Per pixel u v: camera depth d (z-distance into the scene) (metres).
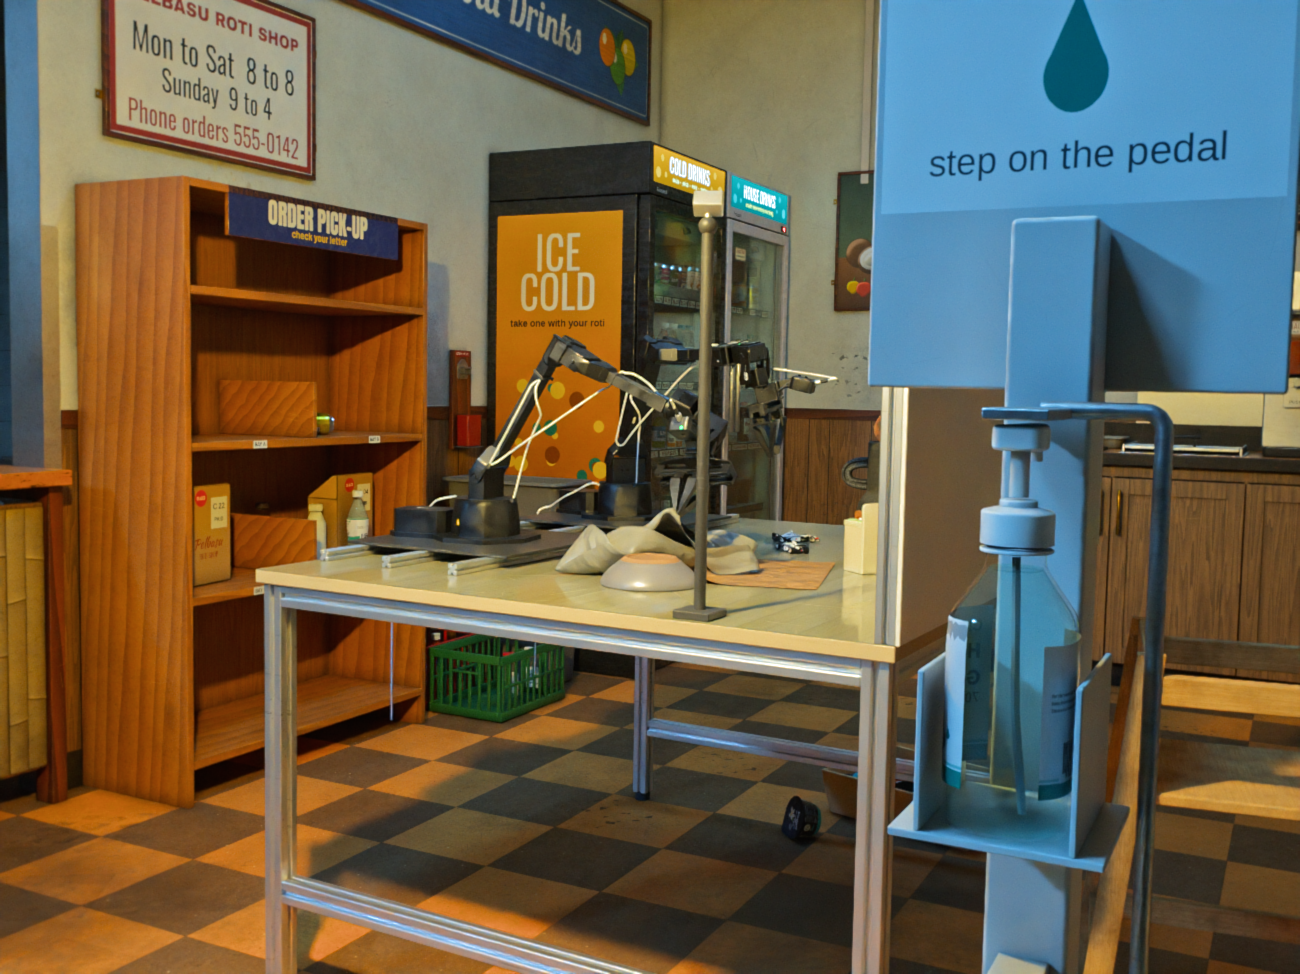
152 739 3.371
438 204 4.788
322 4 4.185
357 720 4.228
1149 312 0.612
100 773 3.470
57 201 3.347
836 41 5.918
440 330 4.838
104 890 2.794
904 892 2.868
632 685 4.795
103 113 3.449
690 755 3.900
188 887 2.819
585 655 4.986
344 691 4.122
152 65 3.578
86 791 3.455
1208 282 0.600
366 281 4.192
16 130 3.324
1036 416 0.530
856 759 3.153
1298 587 4.576
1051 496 0.599
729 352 2.656
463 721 4.241
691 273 5.259
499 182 5.040
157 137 3.606
